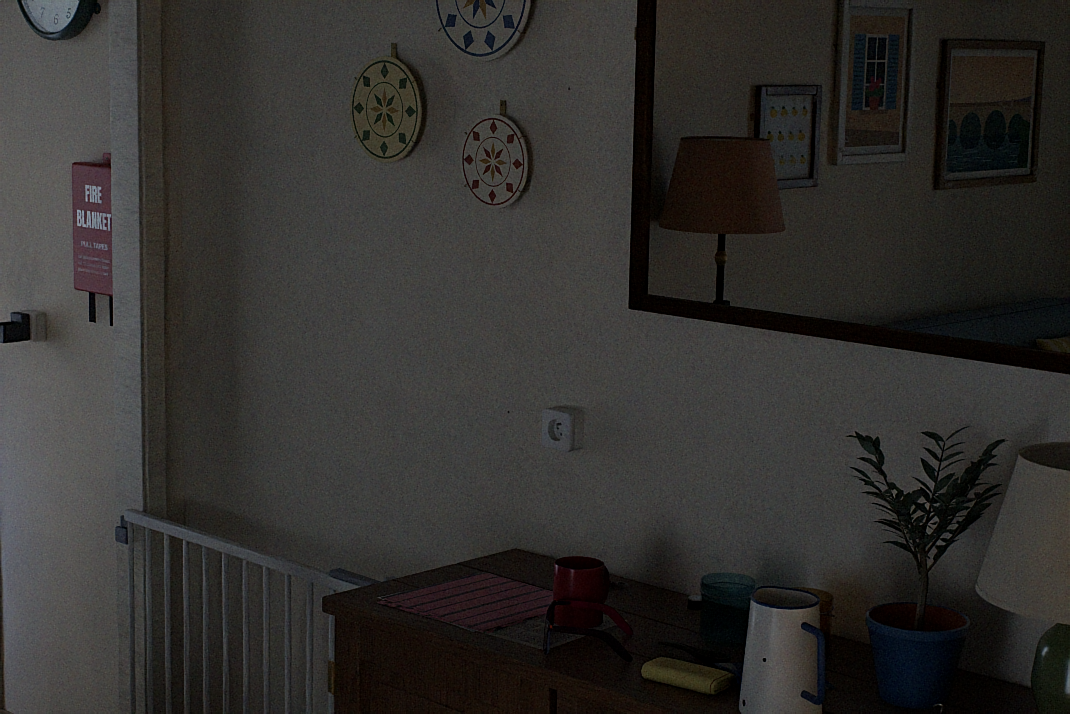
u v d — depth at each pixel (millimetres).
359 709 3245
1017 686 2876
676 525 3332
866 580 3072
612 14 3311
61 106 4480
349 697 3255
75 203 4409
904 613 2863
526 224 3501
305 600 4052
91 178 4355
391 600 3229
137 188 4121
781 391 3148
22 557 4803
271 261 4012
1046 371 2817
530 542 3579
